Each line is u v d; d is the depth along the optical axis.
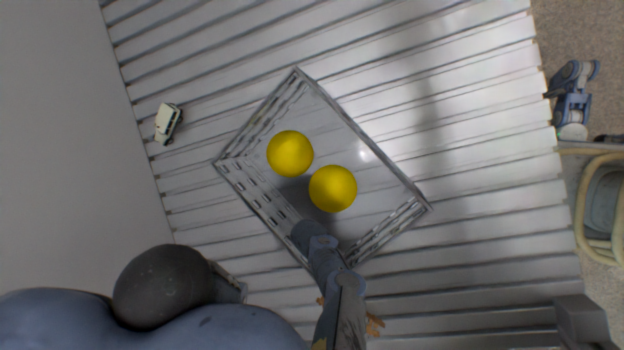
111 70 0.448
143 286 0.051
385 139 0.386
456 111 0.348
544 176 0.345
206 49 0.424
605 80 0.919
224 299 0.074
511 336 0.372
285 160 0.340
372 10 0.365
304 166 0.352
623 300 0.993
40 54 0.355
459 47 0.337
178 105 0.448
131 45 0.450
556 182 0.333
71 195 0.351
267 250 0.459
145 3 0.434
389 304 0.408
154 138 0.445
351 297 0.108
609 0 0.886
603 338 0.313
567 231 0.338
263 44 0.396
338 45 0.371
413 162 0.370
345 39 0.368
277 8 0.384
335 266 0.127
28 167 0.316
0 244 0.280
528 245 0.350
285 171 0.349
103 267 0.368
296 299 0.445
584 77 0.732
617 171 0.683
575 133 0.745
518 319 0.367
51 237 0.322
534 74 0.322
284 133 0.351
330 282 0.116
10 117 0.311
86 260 0.351
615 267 0.991
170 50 0.434
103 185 0.393
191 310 0.051
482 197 0.355
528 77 0.324
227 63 0.415
